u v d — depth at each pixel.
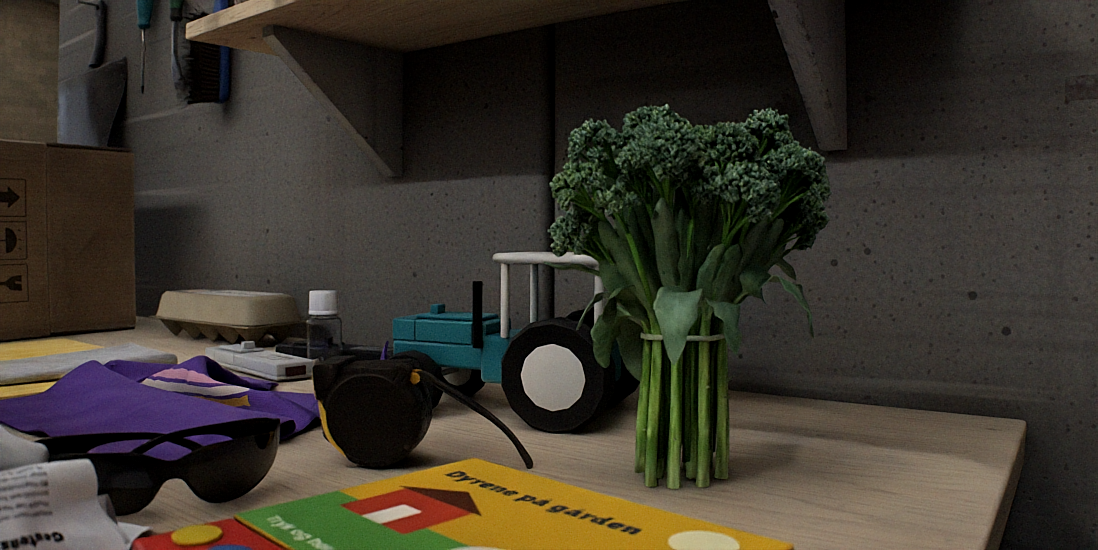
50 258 1.126
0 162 1.056
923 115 0.659
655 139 0.417
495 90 0.935
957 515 0.403
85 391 0.674
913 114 0.664
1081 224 0.590
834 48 0.663
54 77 17.717
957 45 0.638
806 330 0.731
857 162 0.696
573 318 0.696
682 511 0.426
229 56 1.251
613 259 0.456
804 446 0.557
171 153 1.384
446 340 0.671
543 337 0.603
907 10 0.661
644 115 0.465
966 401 0.648
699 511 0.425
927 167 0.660
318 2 0.780
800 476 0.485
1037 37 0.601
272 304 1.062
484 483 0.410
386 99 1.000
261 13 0.812
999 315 0.630
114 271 1.217
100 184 1.190
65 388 0.692
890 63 0.673
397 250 1.043
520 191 0.920
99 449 0.519
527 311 0.922
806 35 0.602
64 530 0.305
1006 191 0.623
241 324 1.033
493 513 0.364
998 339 0.632
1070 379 0.599
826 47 0.643
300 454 0.535
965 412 0.649
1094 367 0.588
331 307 0.861
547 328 0.600
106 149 1.208
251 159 1.232
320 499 0.379
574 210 0.451
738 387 0.774
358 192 1.084
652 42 0.811
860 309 0.701
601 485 0.474
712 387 0.474
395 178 1.040
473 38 0.944
